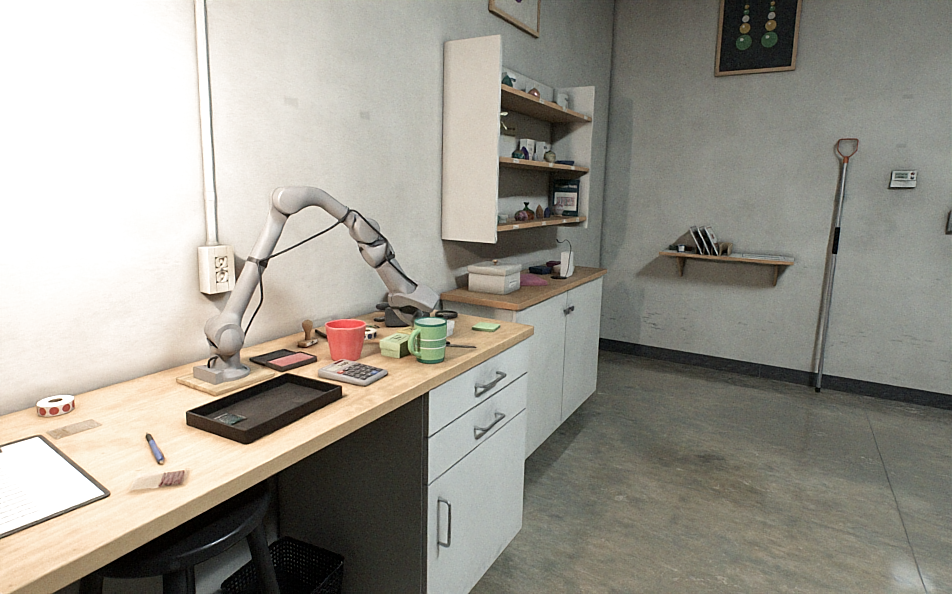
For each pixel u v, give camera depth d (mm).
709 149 3965
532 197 3163
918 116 3354
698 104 3965
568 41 3443
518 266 2511
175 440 990
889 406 3486
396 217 2111
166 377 1303
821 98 3590
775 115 3732
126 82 1225
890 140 3436
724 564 1964
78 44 1137
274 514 1723
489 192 2247
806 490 2470
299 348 1557
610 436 2962
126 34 1215
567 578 1874
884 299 3552
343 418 1101
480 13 2500
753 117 3800
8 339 1082
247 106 1498
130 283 1274
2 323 1072
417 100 2155
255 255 1290
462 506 1577
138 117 1254
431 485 1417
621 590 1824
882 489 2495
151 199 1297
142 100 1258
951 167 3305
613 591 1819
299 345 1563
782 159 3743
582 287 2972
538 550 2015
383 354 1508
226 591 1390
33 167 1091
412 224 2205
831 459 2766
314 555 1661
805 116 3647
